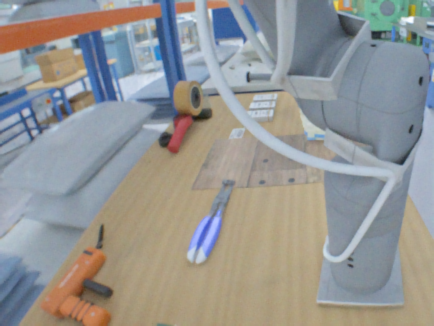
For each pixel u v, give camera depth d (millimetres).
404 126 182
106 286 225
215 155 604
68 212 383
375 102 173
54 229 384
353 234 239
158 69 4331
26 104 1244
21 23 224
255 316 262
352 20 214
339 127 199
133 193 436
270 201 476
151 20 3899
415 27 3394
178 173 524
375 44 192
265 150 642
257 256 355
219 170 550
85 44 681
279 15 82
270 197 487
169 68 817
